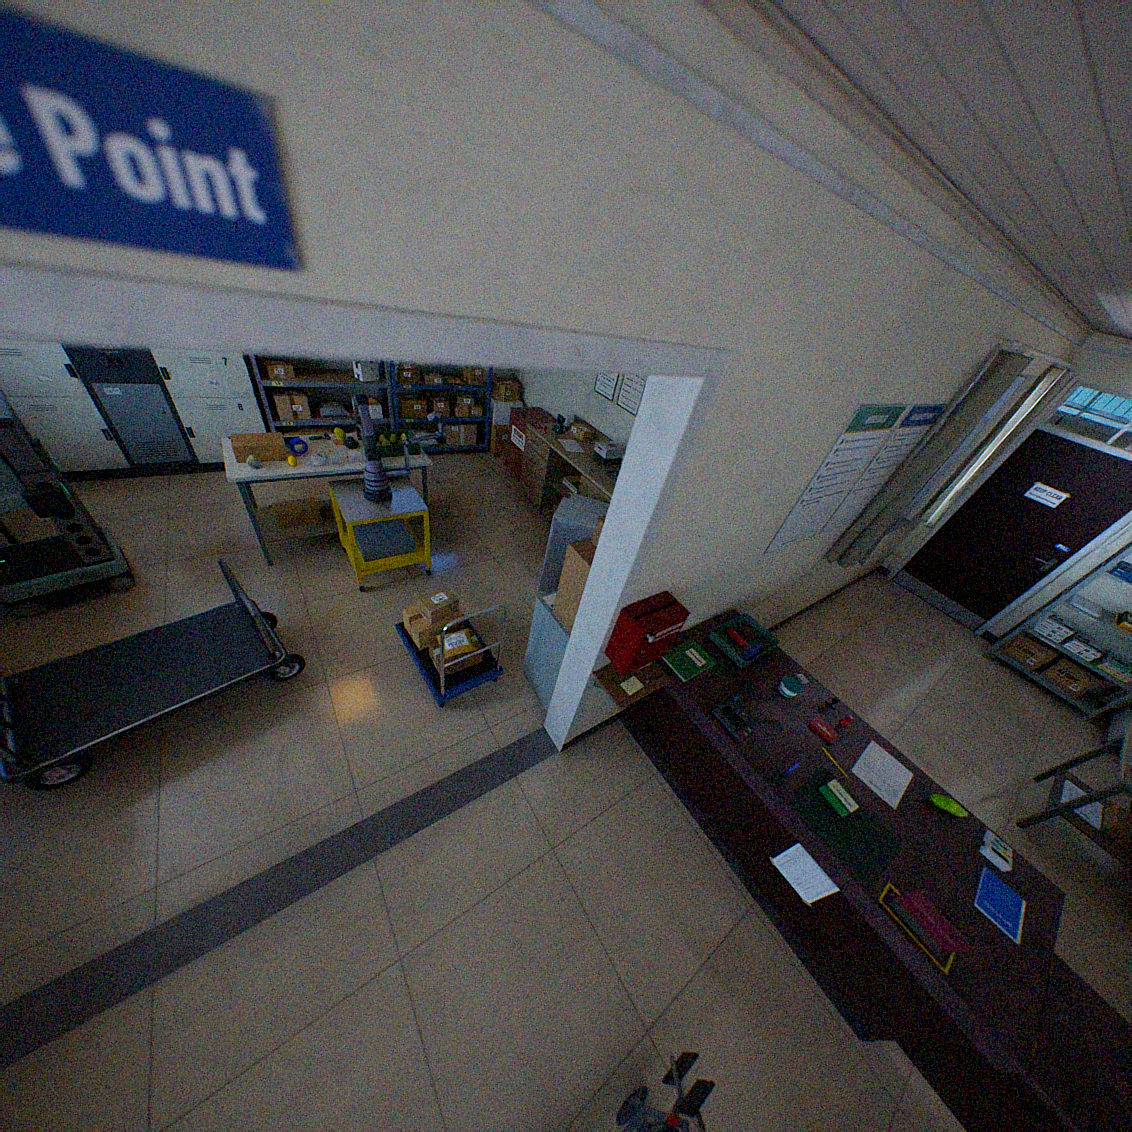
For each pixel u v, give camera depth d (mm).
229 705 2384
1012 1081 1463
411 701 2637
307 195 507
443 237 609
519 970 1790
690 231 827
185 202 455
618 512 1550
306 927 1754
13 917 1606
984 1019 1315
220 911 1737
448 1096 1498
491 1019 1663
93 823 1866
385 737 2430
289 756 2245
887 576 5278
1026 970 1446
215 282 511
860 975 1767
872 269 1242
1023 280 1954
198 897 1755
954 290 1625
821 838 1653
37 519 3131
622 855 2216
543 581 3569
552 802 2348
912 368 1880
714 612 2558
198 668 2219
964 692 3862
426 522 3182
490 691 2813
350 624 2994
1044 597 4192
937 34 608
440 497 4540
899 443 2455
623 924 1988
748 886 2198
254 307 540
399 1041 1571
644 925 2003
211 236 480
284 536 3241
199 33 401
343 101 477
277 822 2010
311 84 457
